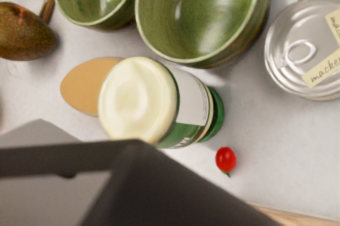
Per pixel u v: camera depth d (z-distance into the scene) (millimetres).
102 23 404
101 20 399
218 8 399
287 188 358
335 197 336
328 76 316
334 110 343
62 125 516
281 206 359
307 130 354
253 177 375
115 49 480
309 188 348
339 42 313
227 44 324
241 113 388
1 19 483
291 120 362
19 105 565
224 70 402
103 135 477
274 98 372
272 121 371
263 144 373
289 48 332
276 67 339
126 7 394
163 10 409
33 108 548
